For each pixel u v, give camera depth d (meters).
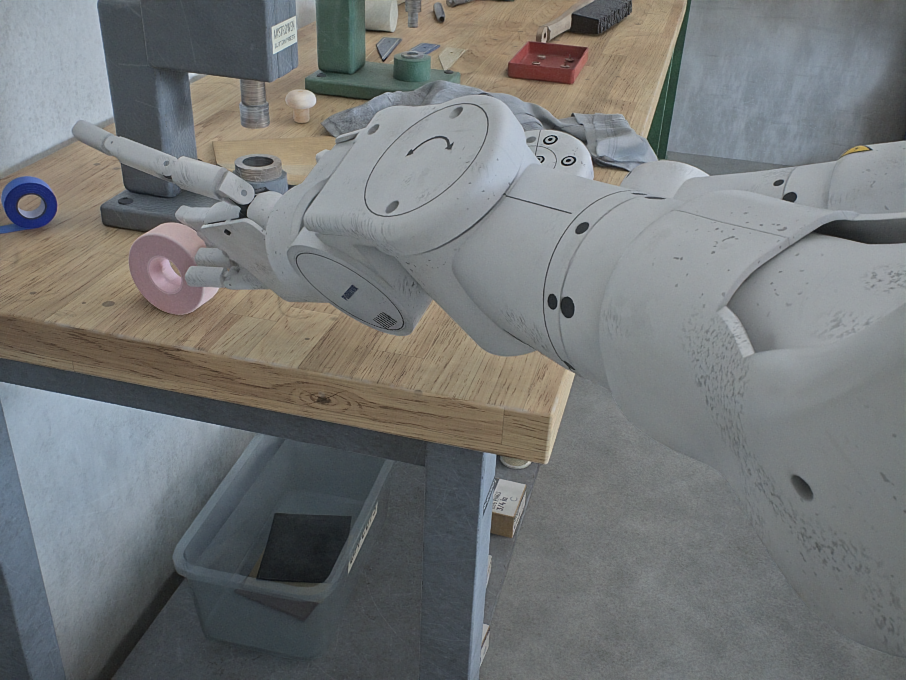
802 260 0.278
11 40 0.990
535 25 1.720
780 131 3.767
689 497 1.984
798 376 0.222
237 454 1.716
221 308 0.760
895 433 0.196
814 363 0.218
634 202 0.343
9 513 0.971
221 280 0.685
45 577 1.207
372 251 0.443
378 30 1.620
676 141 3.893
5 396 1.072
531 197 0.375
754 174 0.544
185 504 1.549
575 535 1.868
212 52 0.804
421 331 0.741
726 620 1.693
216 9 0.785
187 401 0.809
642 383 0.308
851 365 0.200
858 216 0.298
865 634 0.240
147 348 0.716
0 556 0.970
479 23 1.715
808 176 0.513
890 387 0.191
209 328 0.731
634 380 0.311
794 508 0.241
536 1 1.914
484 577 0.856
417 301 0.468
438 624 0.849
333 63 1.292
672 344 0.289
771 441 0.237
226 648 1.379
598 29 1.650
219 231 0.591
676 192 0.575
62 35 1.065
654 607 1.712
